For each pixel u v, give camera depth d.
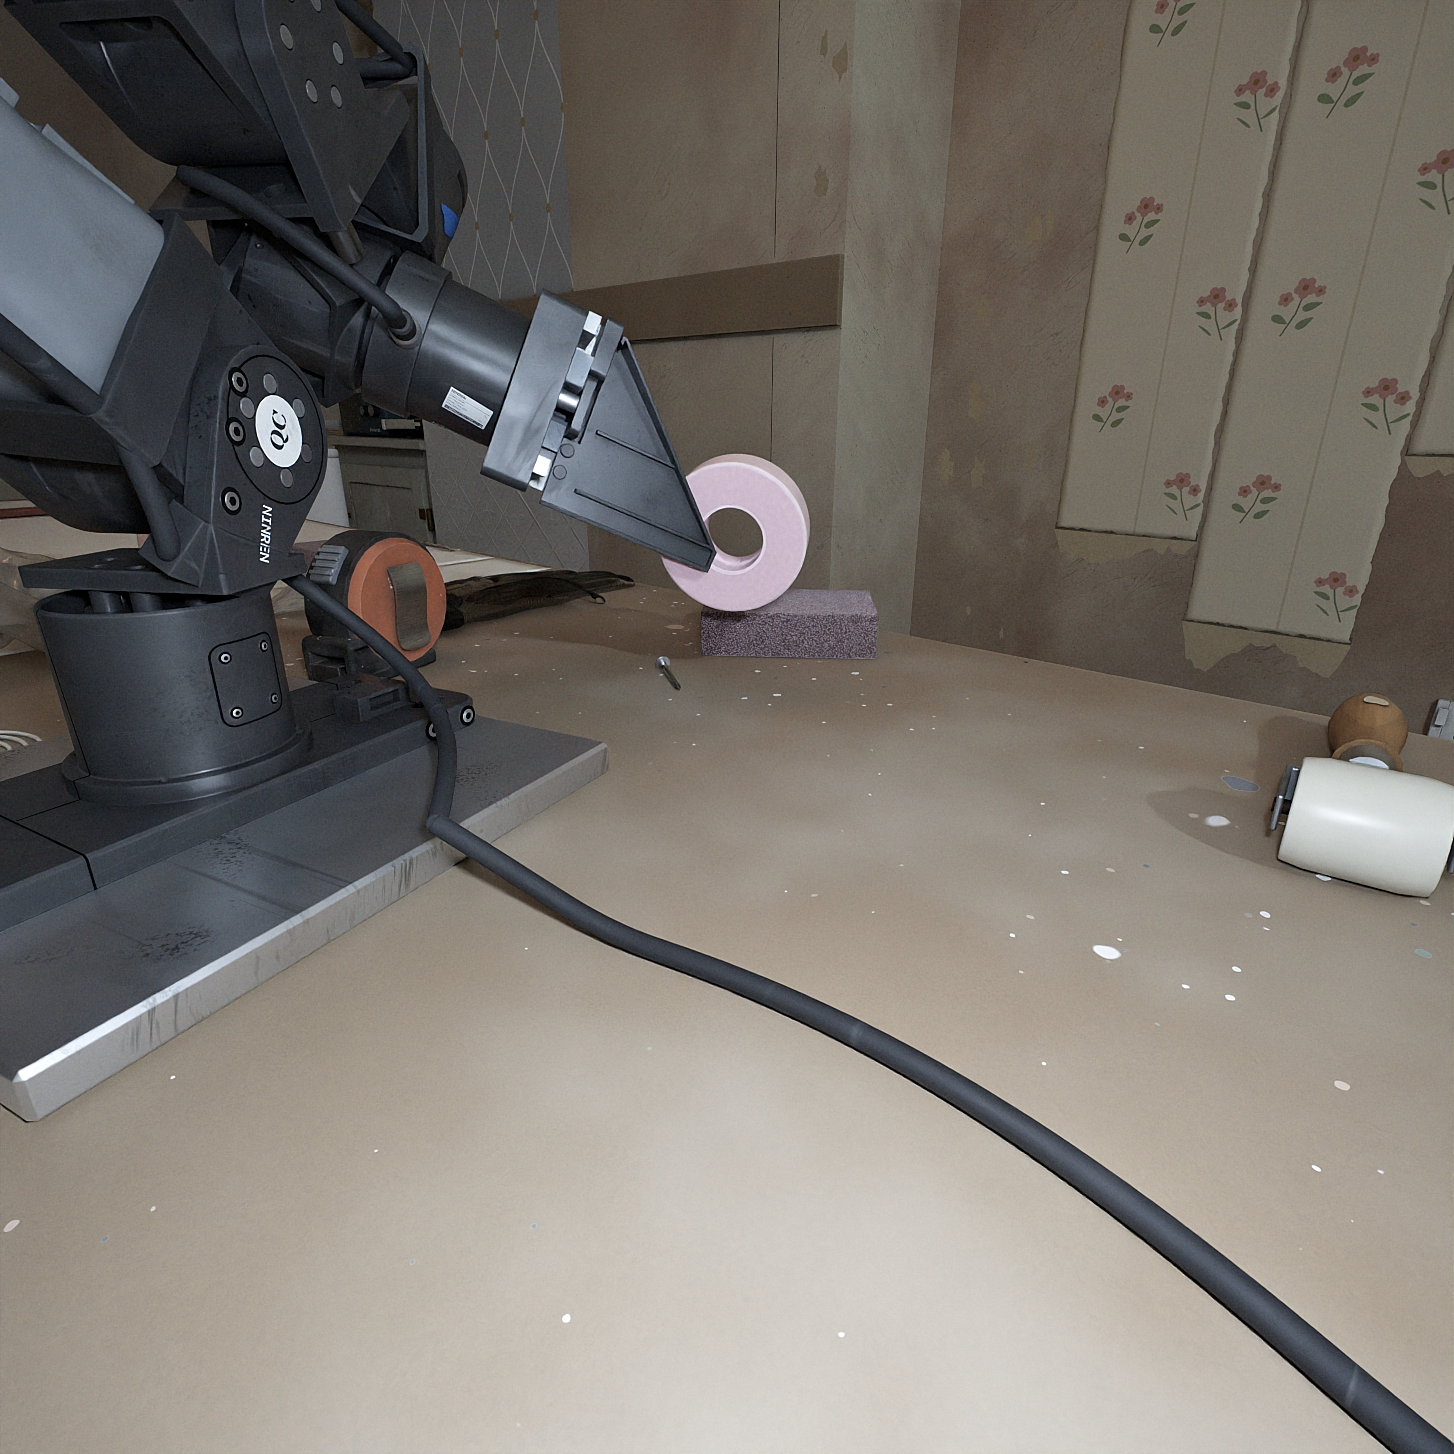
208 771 0.251
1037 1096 0.171
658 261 1.542
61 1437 0.113
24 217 0.183
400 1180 0.151
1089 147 1.294
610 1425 0.115
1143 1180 0.152
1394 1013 0.195
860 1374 0.121
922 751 0.345
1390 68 1.053
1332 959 0.214
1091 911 0.234
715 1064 0.179
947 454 1.579
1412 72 1.041
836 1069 0.177
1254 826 0.283
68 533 0.941
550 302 0.306
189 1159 0.155
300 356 0.320
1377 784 0.236
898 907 0.236
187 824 0.238
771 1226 0.143
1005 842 0.272
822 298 1.325
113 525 0.252
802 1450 0.112
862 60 1.219
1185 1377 0.121
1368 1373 0.116
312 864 0.232
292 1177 0.152
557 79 1.590
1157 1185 0.151
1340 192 1.114
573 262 1.690
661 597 0.631
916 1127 0.163
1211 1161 0.156
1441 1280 0.135
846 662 0.468
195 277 0.224
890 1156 0.157
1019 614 1.567
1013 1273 0.135
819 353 1.367
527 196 1.729
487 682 0.431
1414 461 1.136
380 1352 0.124
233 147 0.263
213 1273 0.135
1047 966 0.211
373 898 0.228
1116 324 1.332
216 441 0.227
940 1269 0.136
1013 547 1.541
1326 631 1.252
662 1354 0.124
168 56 0.239
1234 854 0.265
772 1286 0.133
